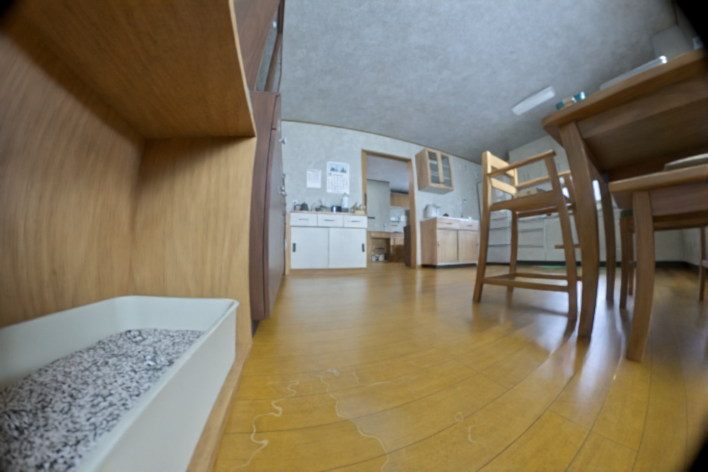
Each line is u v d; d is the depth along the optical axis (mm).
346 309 872
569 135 358
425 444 184
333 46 1485
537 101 1651
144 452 69
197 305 396
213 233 454
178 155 427
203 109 345
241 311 465
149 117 319
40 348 105
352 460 170
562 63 1047
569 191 651
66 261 190
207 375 215
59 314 157
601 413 116
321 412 258
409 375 353
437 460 156
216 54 220
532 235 2650
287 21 1173
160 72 217
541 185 2808
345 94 2206
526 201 658
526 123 2218
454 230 3004
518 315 604
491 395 249
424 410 249
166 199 417
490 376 302
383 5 1034
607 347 246
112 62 153
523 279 1392
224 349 300
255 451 172
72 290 199
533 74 1351
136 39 140
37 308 121
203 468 122
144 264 393
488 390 264
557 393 198
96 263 266
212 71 252
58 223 172
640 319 168
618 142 323
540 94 1547
